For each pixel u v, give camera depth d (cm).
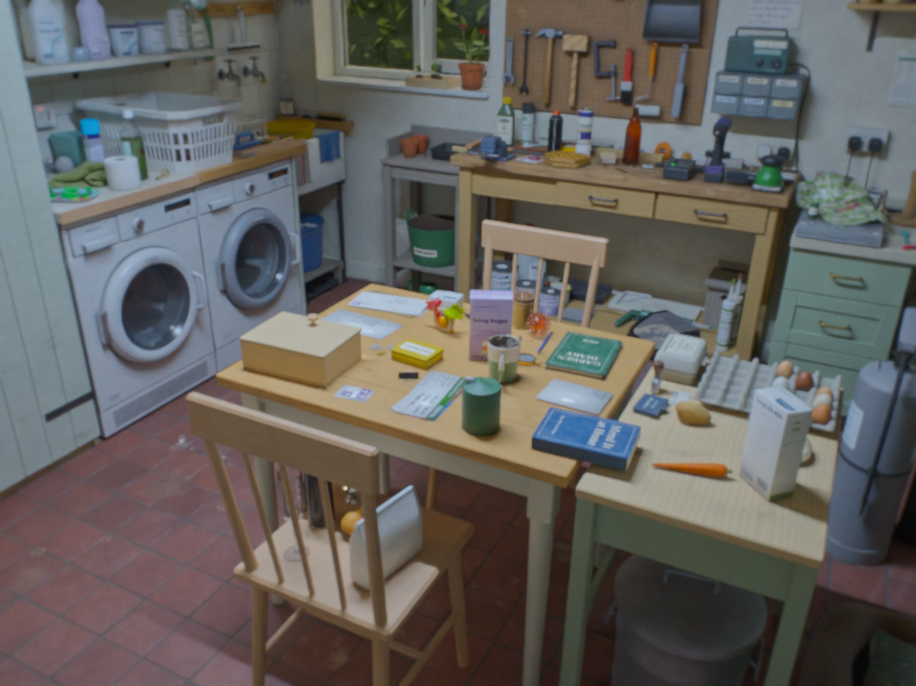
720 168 303.0
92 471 279.0
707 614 166.6
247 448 144.6
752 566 143.5
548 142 347.3
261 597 172.7
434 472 250.0
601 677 200.5
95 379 285.9
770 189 292.1
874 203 303.2
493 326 193.8
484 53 376.5
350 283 450.6
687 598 170.1
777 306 355.4
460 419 172.2
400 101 403.2
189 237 313.2
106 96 326.7
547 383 187.9
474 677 200.1
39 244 254.0
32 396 263.1
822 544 138.9
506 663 204.2
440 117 396.3
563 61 355.2
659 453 164.6
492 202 401.0
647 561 182.5
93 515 256.8
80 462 284.0
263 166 343.7
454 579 188.3
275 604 222.2
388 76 418.4
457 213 374.8
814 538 140.4
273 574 168.4
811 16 307.3
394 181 388.7
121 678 198.3
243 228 333.8
